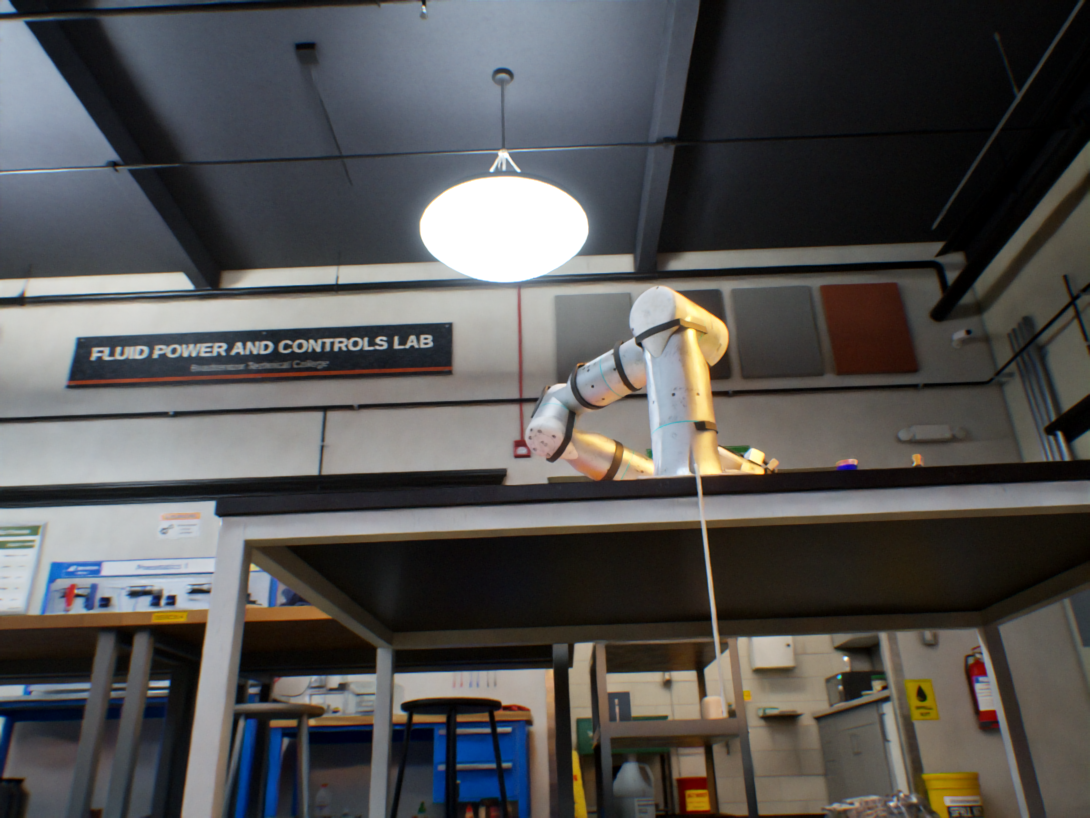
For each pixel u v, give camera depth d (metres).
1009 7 4.784
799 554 1.877
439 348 6.554
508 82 5.145
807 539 1.765
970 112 5.529
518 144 5.690
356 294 6.814
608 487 1.483
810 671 7.742
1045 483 1.450
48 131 5.461
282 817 3.405
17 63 4.954
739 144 5.748
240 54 4.940
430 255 6.834
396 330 6.633
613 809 2.812
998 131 5.280
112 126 5.271
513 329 6.634
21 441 6.364
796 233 6.693
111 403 6.474
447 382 6.458
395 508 1.503
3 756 5.307
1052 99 5.223
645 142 5.706
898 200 6.346
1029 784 2.356
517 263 4.595
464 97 5.293
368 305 6.767
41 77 4.737
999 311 6.293
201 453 6.277
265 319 6.743
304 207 6.236
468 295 6.777
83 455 6.300
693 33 4.584
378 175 5.937
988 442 6.122
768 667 7.643
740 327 6.522
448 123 5.495
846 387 6.268
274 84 5.155
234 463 6.235
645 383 1.848
